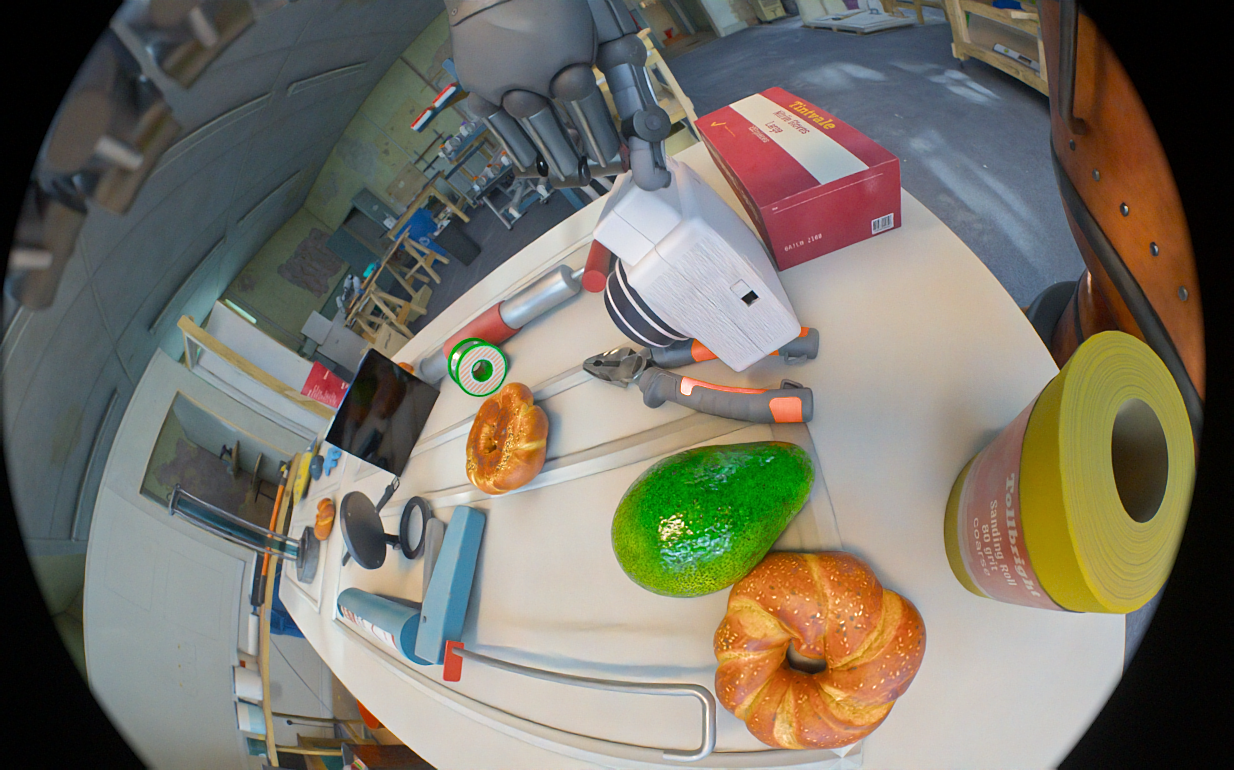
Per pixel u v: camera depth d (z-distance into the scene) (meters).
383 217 5.795
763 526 0.127
